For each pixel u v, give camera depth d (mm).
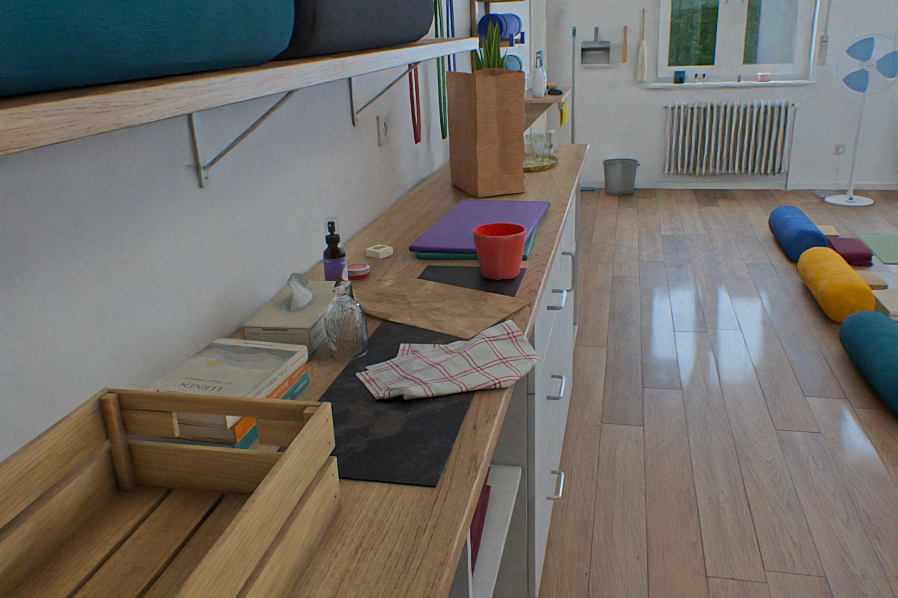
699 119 6158
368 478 890
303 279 1339
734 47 6068
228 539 592
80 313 985
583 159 2827
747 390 2977
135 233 1089
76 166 967
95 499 835
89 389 1007
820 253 3944
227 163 1333
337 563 756
